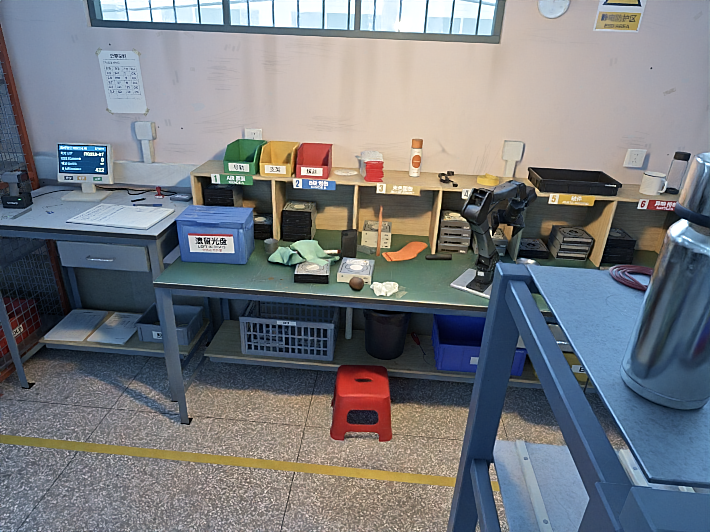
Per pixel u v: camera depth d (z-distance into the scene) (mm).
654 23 2178
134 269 2203
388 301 1978
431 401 2620
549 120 2390
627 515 246
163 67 2436
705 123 2336
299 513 1977
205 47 2379
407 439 2365
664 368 399
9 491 2019
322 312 2839
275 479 2123
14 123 2544
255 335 2722
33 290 2987
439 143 2481
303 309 2968
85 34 2401
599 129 2388
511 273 642
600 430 393
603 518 324
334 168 2484
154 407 2499
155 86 2479
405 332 2610
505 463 762
